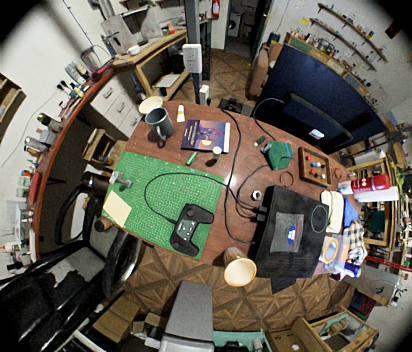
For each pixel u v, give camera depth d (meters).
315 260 0.238
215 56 1.595
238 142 0.359
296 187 0.334
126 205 0.313
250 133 0.367
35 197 0.236
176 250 0.267
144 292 0.858
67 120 0.334
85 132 0.664
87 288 0.268
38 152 0.280
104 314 0.479
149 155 0.348
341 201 0.301
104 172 1.053
